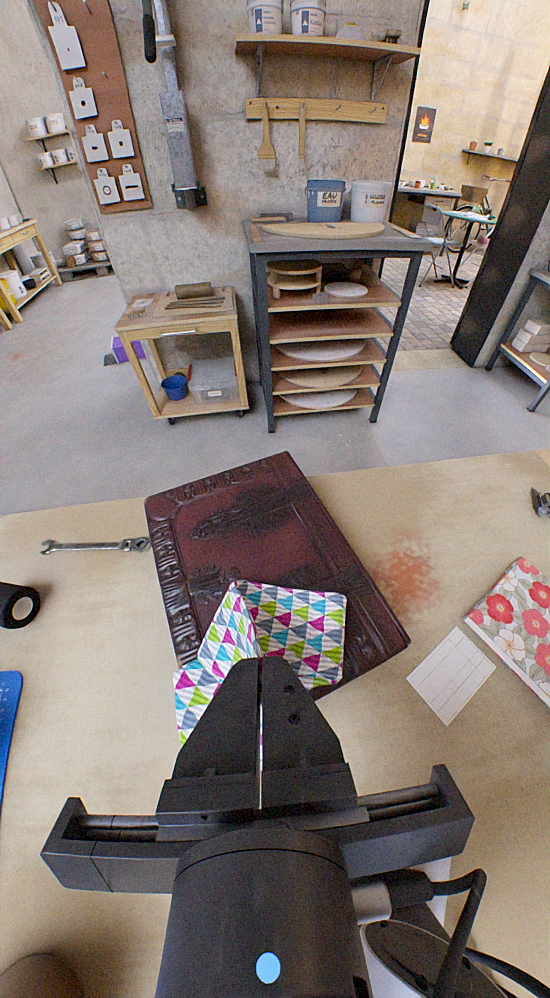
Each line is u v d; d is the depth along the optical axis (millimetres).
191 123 963
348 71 878
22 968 147
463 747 252
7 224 2613
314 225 1075
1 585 303
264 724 127
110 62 746
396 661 299
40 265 3460
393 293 1277
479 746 251
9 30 2085
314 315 1418
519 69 2746
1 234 2462
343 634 245
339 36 729
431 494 433
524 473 459
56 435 1689
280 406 1617
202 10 692
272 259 999
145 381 1402
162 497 351
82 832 90
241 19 722
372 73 886
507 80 2846
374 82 907
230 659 227
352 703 277
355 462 1538
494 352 2029
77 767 240
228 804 90
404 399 1882
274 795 93
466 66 2746
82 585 348
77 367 2178
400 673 292
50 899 177
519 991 148
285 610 261
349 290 1243
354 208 1186
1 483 1463
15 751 243
